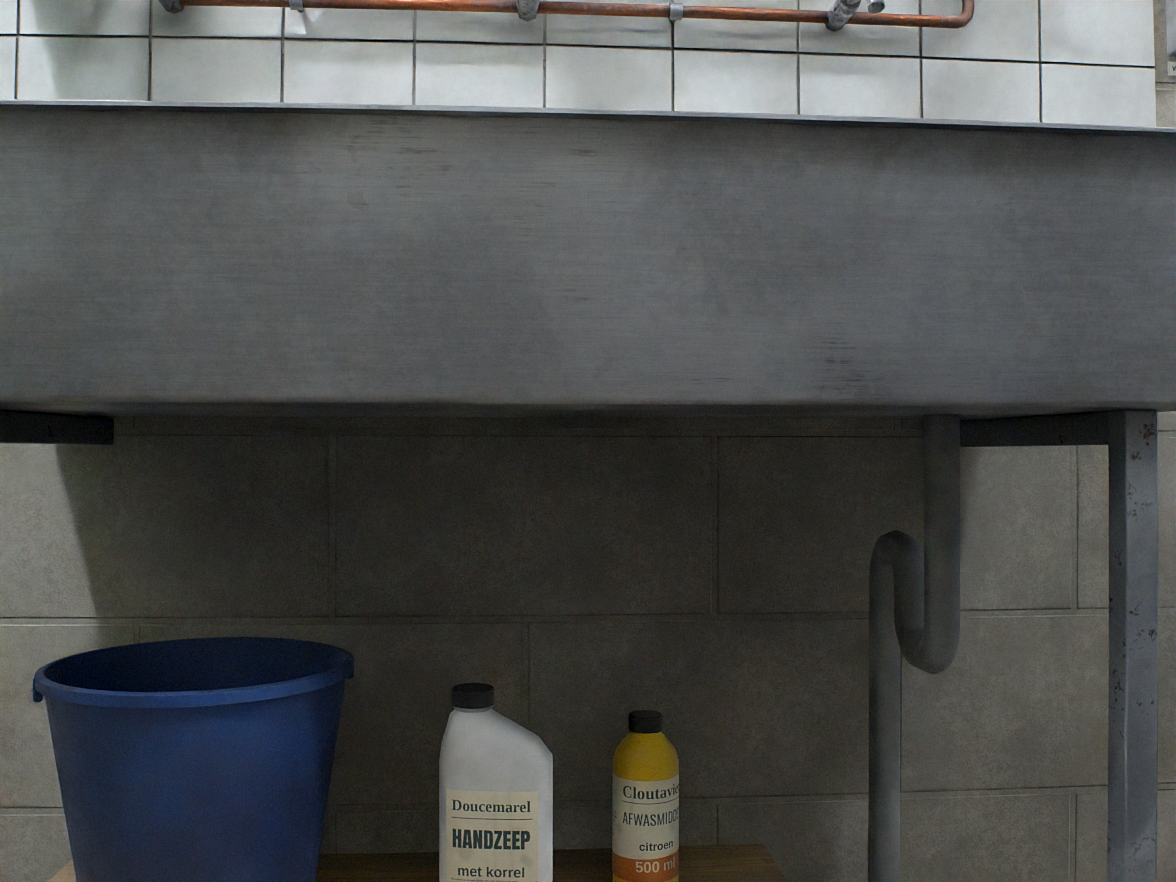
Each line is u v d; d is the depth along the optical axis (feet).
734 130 2.777
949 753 4.267
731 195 2.796
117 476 4.050
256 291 2.739
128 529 4.050
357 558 4.111
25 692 4.012
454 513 4.140
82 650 4.030
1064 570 4.313
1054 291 2.888
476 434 4.151
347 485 4.112
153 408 3.172
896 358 2.879
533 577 4.158
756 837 4.205
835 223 2.824
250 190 2.708
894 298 2.859
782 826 4.213
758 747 4.211
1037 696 4.296
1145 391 2.941
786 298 2.839
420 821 4.112
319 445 4.107
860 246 2.836
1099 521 4.326
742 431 4.226
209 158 2.692
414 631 4.122
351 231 2.738
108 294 2.713
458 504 4.141
